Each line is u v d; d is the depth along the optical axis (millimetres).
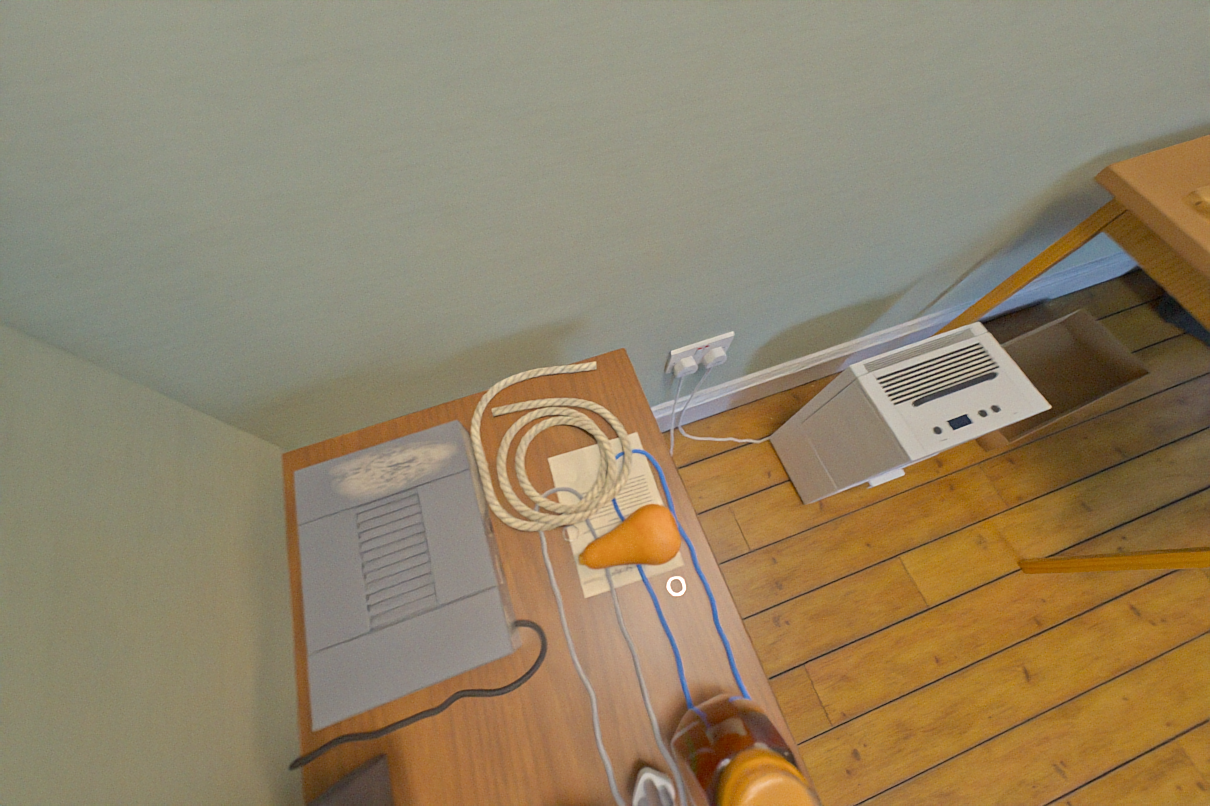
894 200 688
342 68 306
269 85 300
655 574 517
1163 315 1496
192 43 270
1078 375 1420
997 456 1317
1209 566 826
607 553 488
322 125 332
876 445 898
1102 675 1091
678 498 553
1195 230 701
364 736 448
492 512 547
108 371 465
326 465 512
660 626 496
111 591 400
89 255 357
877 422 875
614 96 389
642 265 617
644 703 466
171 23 259
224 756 456
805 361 1237
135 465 461
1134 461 1310
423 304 538
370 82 318
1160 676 1090
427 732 457
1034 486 1281
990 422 848
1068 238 876
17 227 323
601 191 477
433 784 440
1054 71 552
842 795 1000
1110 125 708
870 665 1102
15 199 308
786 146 510
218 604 507
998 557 1203
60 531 376
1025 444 1335
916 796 998
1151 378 1419
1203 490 1275
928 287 1082
